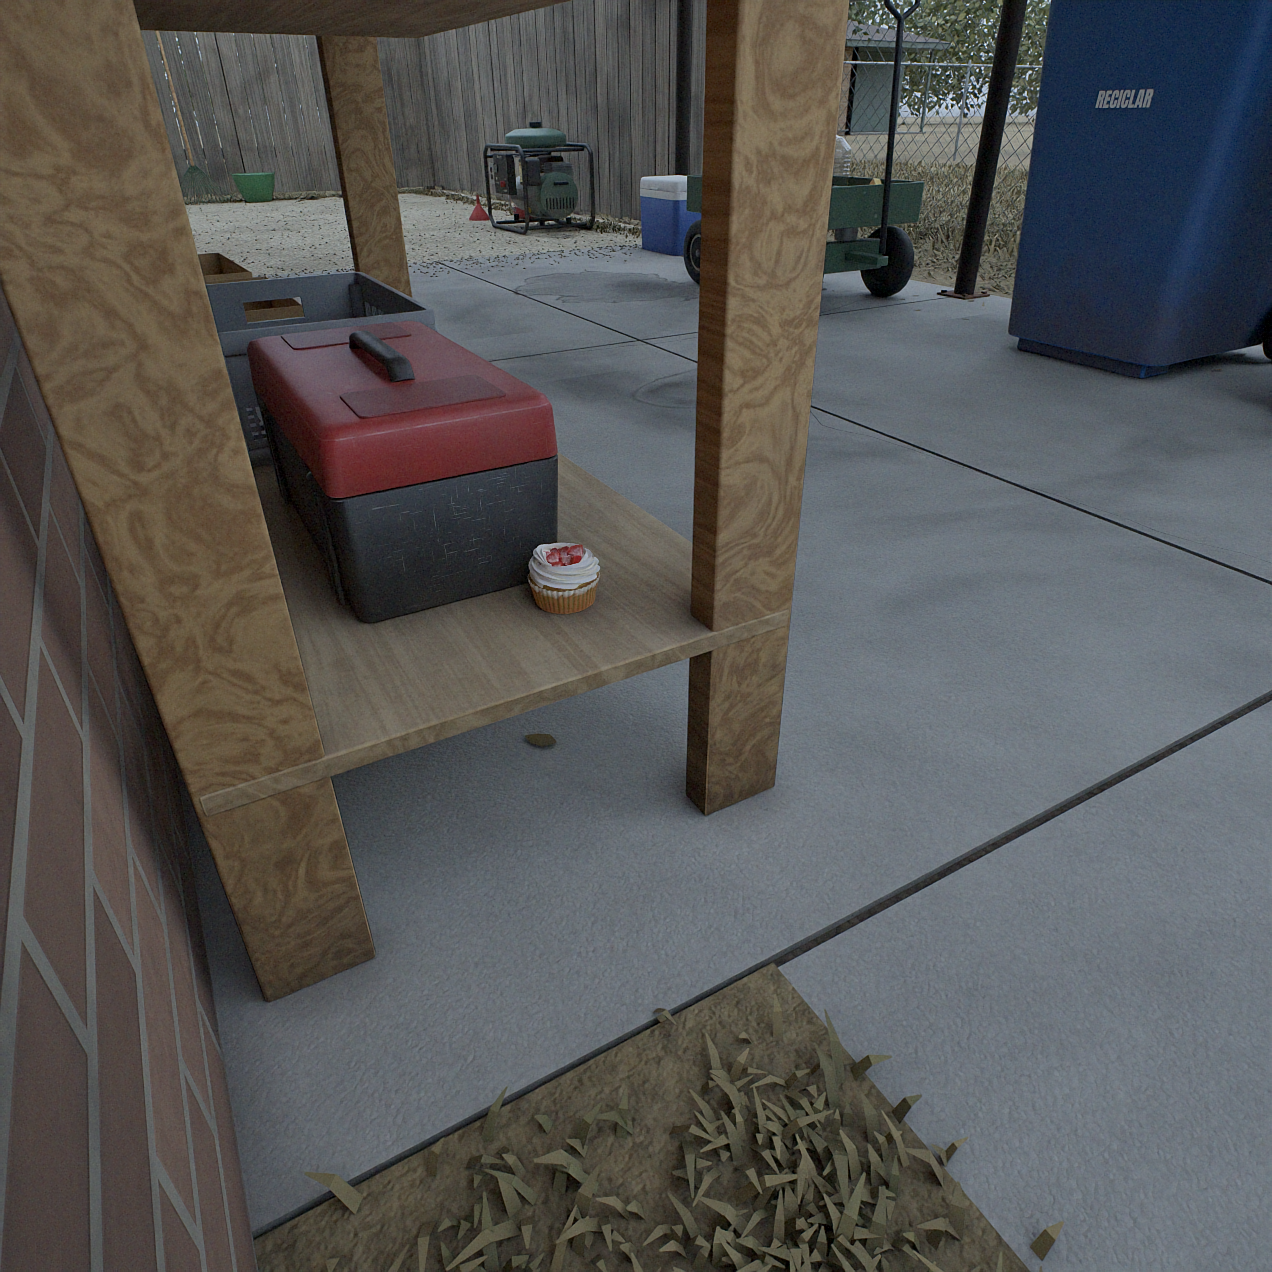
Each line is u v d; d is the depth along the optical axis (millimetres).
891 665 1090
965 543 1397
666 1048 645
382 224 1486
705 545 718
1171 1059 634
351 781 909
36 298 411
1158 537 1409
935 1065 632
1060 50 2132
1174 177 1996
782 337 642
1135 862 801
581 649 723
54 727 420
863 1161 564
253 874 619
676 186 4122
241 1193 546
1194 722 983
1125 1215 545
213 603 518
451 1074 629
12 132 381
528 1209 551
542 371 2367
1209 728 986
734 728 818
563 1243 521
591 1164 574
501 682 682
